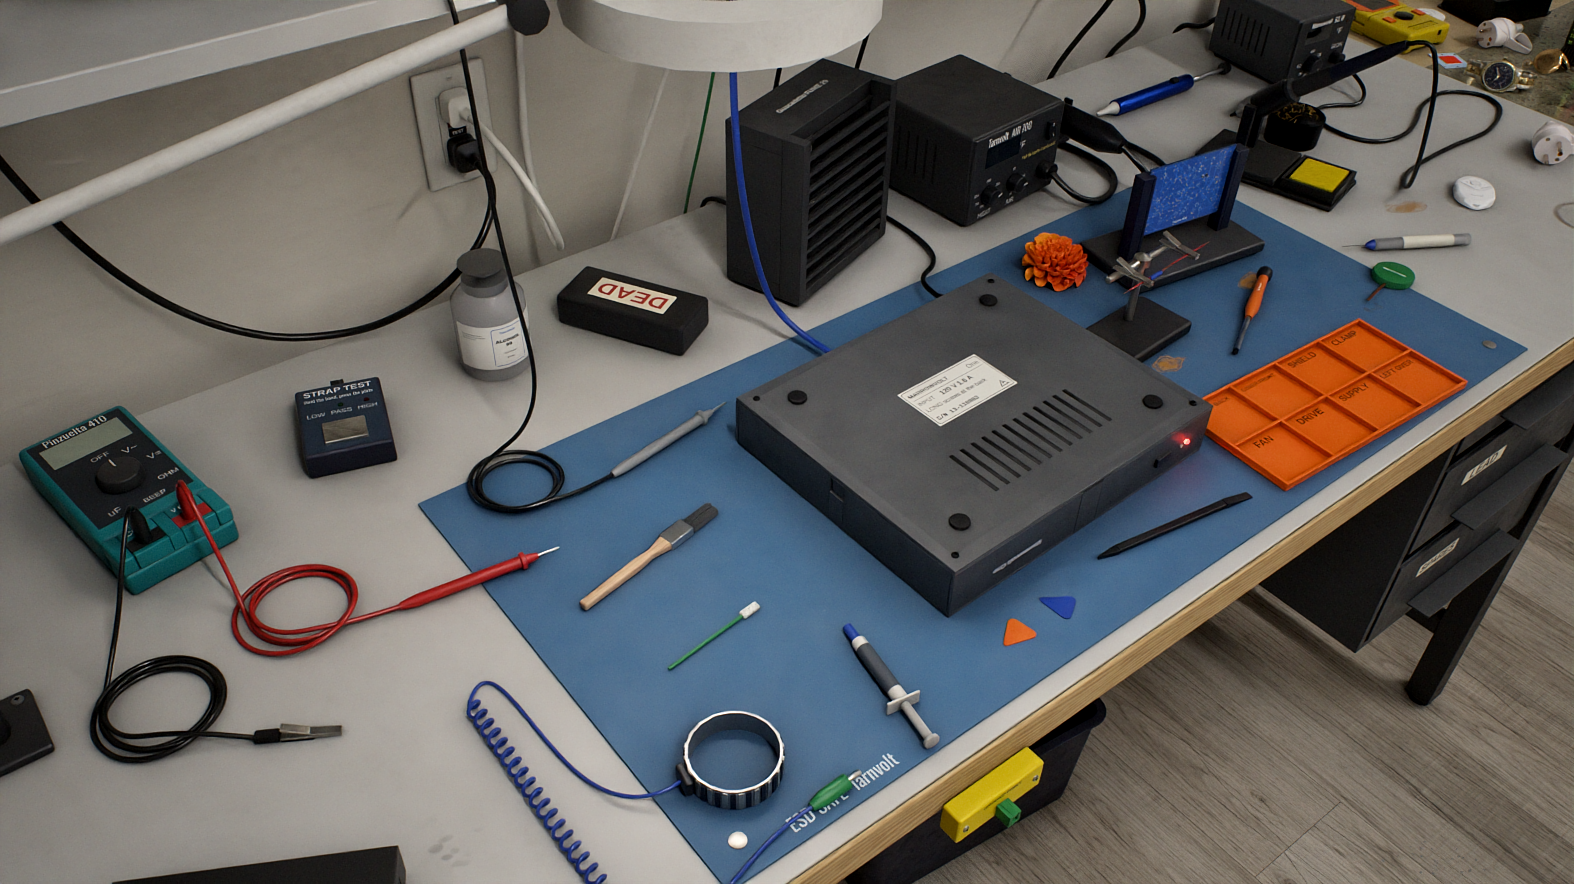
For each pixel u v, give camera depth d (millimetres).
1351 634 1570
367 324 1164
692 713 875
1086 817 1858
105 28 742
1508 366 1190
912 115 1332
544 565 976
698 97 1350
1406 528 1445
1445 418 1131
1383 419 1121
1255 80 1635
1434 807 1881
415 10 799
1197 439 1074
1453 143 1507
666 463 1065
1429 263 1320
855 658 913
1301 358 1185
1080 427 1033
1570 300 1274
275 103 653
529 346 981
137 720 864
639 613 941
